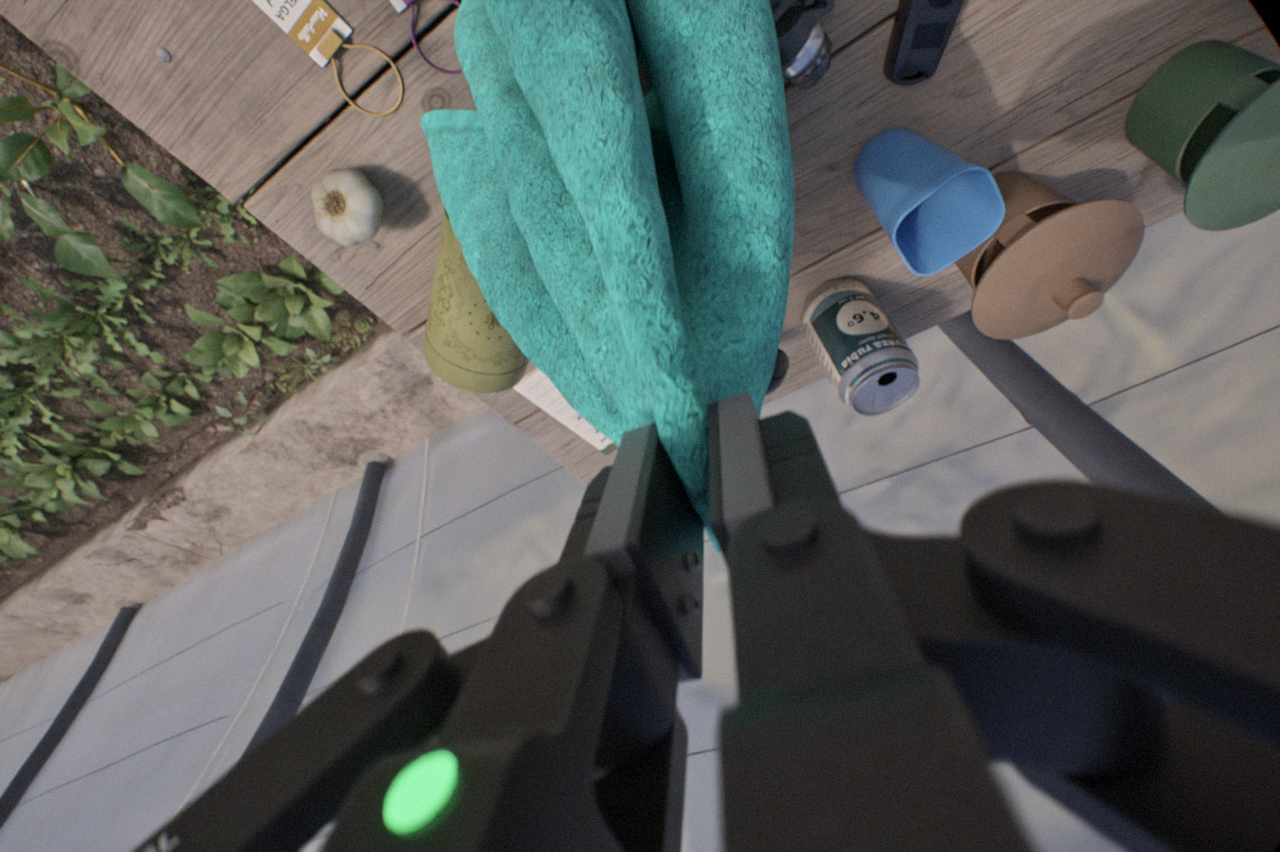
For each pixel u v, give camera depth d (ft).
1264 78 1.164
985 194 1.135
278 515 6.413
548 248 0.430
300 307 4.448
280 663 4.631
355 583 4.908
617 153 0.322
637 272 0.291
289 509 6.353
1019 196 1.298
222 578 6.595
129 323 4.647
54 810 5.149
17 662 8.628
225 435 5.908
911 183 1.116
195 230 3.948
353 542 5.104
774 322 0.348
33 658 8.576
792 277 1.580
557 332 0.474
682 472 0.266
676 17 0.436
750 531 0.168
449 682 0.179
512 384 1.443
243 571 6.360
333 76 1.066
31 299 4.369
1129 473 1.843
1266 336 2.086
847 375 1.404
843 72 1.171
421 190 1.260
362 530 5.233
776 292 0.352
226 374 5.071
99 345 4.776
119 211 3.950
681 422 0.268
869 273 1.594
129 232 4.074
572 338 0.463
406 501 5.251
